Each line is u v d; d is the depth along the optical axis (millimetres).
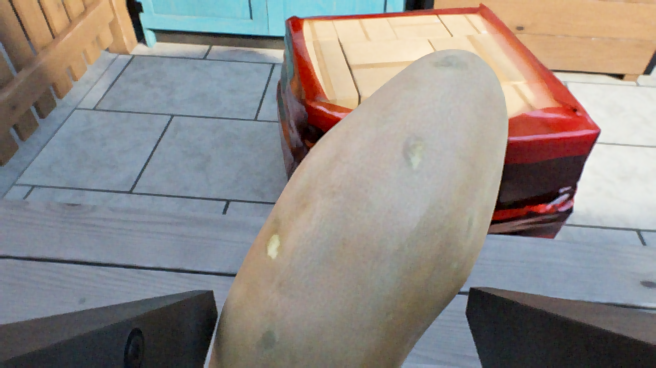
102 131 1664
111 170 1523
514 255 760
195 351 121
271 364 114
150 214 805
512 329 104
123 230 778
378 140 115
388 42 1214
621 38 1847
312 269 114
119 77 1915
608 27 1821
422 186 110
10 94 1382
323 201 115
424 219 109
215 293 697
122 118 1721
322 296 113
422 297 115
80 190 1456
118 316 86
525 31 1858
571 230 1386
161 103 1793
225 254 748
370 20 1305
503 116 128
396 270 110
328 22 1290
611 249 774
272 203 1436
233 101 1814
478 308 129
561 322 81
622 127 1752
